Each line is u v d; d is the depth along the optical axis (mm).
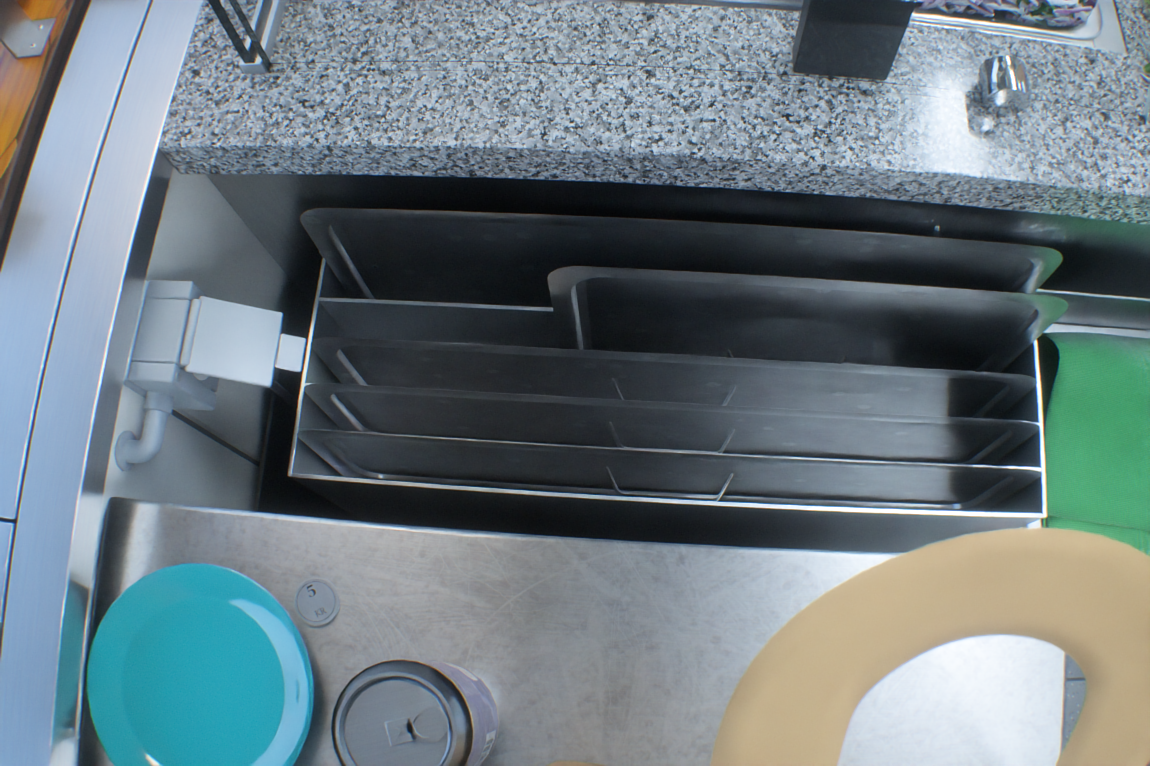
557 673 523
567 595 536
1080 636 211
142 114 591
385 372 755
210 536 552
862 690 223
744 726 230
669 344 752
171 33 611
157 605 533
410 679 418
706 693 517
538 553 544
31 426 526
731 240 653
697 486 753
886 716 508
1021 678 510
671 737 510
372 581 542
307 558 547
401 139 572
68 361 539
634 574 538
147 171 576
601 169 586
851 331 699
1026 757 496
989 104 554
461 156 580
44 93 608
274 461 882
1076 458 699
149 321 591
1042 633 211
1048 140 559
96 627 536
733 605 531
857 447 743
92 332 544
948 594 207
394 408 728
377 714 412
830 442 735
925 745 502
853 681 221
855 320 679
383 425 777
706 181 590
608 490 779
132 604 528
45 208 570
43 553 503
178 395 609
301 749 498
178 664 523
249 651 525
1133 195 548
